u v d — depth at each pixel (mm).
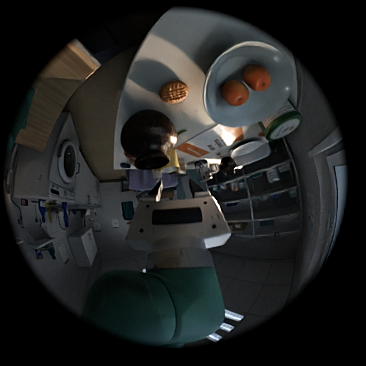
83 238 1100
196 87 152
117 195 2898
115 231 2508
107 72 354
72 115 539
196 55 79
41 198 277
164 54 76
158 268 63
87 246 1136
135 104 171
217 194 2165
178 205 159
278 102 110
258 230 1316
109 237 2335
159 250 79
